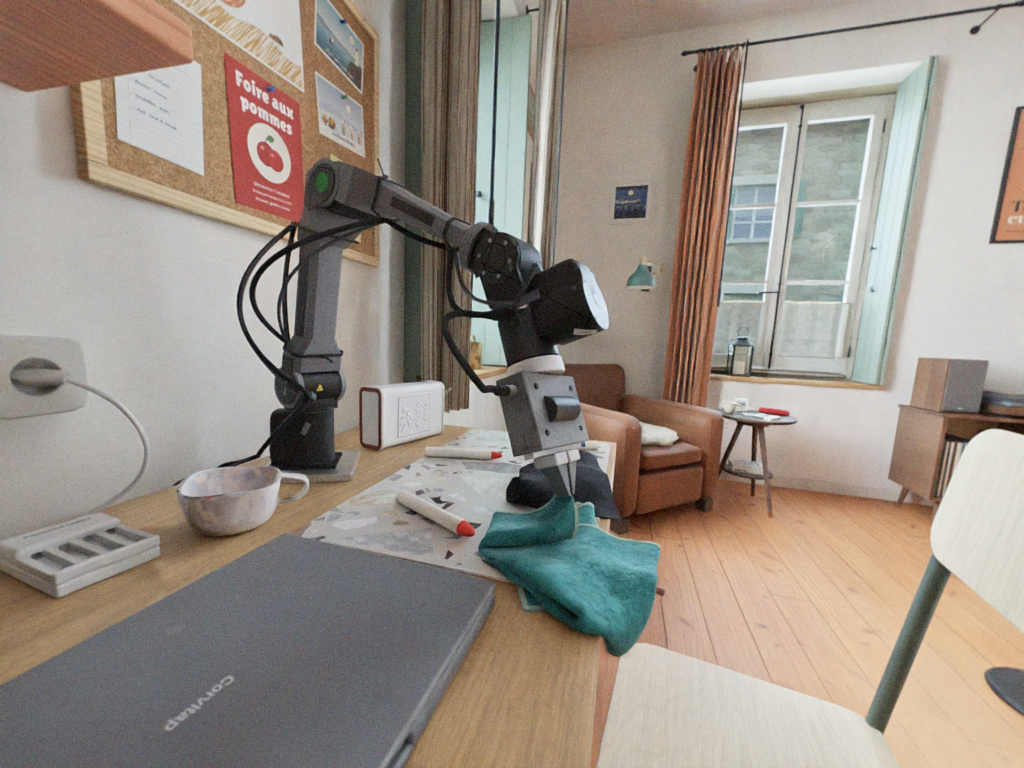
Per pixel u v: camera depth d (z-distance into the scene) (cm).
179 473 61.0
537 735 23.1
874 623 147.8
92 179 47.5
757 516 236.2
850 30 238.2
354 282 96.1
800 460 283.8
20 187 43.3
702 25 269.3
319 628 27.5
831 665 127.2
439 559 40.1
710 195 261.0
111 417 52.3
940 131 243.9
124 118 50.3
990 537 43.9
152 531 44.0
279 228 72.6
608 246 302.6
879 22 246.0
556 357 41.5
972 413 227.9
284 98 72.2
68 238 47.1
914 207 251.1
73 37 34.2
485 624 31.8
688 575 172.9
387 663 24.8
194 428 62.6
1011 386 248.2
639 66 283.6
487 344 222.2
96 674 23.3
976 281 247.1
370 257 98.4
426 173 103.5
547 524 40.5
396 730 20.7
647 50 281.2
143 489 56.5
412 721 21.3
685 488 226.3
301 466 61.7
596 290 41.0
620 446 200.3
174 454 60.1
